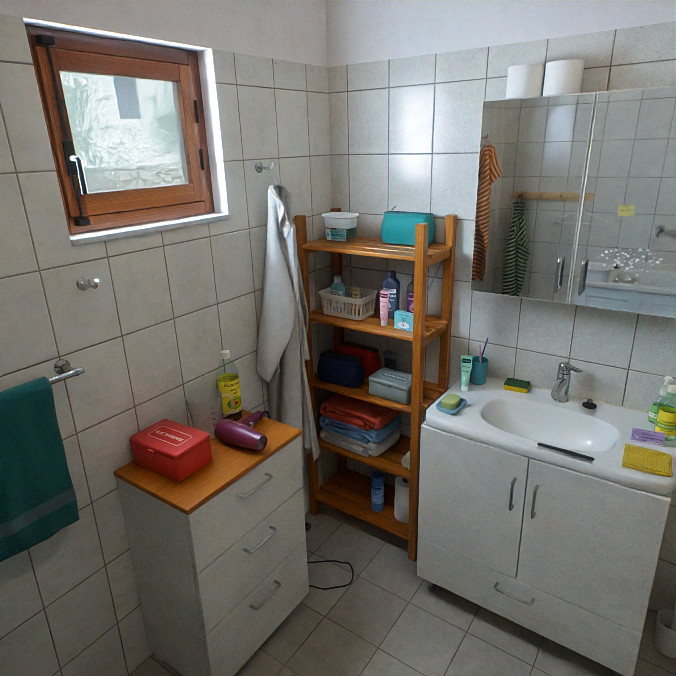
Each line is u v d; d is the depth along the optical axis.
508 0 1.794
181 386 1.897
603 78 1.706
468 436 1.853
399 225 2.143
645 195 1.597
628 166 1.600
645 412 1.925
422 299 1.982
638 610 1.687
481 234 1.918
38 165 1.376
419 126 2.096
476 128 1.974
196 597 1.660
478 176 1.862
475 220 1.915
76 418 1.587
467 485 1.918
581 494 1.678
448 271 2.165
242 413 2.060
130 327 1.682
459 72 1.950
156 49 1.668
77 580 1.691
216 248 1.918
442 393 2.330
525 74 1.713
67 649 1.709
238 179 1.947
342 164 2.348
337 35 2.182
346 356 2.389
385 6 2.035
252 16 1.870
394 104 2.128
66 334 1.515
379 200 2.296
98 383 1.625
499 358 2.194
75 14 1.389
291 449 1.905
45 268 1.435
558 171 1.712
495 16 1.830
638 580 1.657
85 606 1.734
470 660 1.955
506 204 1.836
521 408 2.047
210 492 1.599
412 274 2.311
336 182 2.394
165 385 1.837
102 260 1.565
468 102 1.963
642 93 1.530
